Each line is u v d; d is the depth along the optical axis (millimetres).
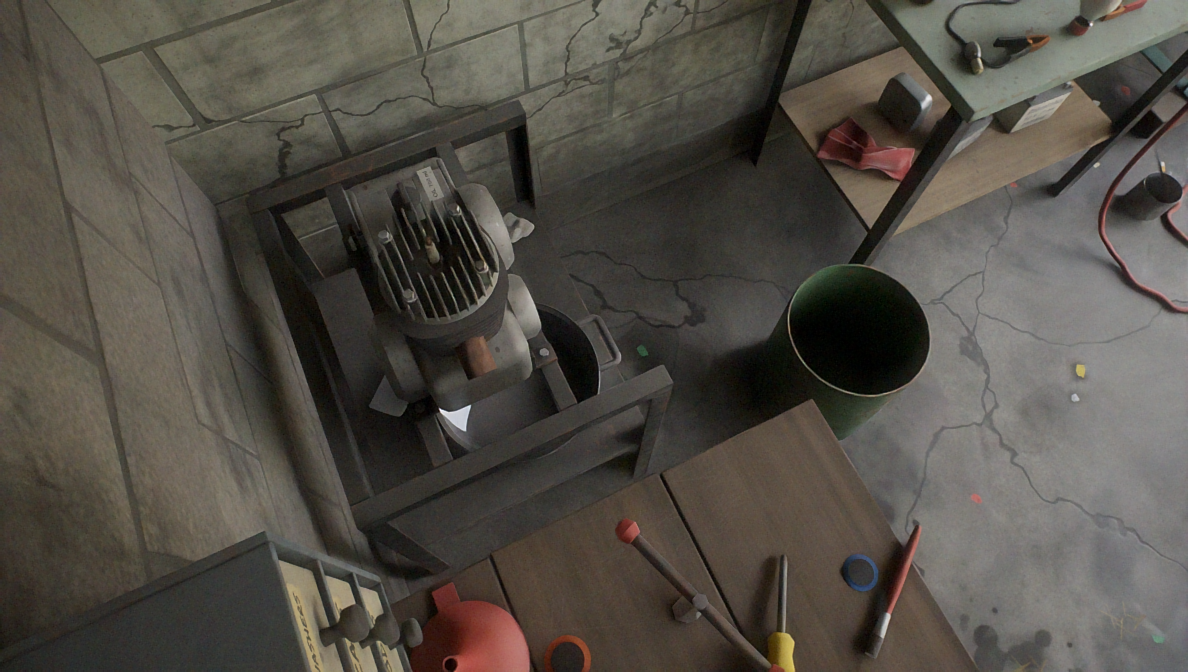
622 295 1906
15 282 583
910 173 1478
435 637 763
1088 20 1303
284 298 1216
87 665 374
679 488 863
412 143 1346
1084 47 1299
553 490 1702
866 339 1752
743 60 1721
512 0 1272
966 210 2032
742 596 817
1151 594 1636
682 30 1535
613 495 859
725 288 1920
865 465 1740
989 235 2002
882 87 1870
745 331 1872
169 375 807
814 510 856
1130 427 1791
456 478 1103
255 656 377
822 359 1806
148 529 622
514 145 1498
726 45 1645
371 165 1325
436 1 1204
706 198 2031
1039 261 1972
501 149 1600
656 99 1697
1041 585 1639
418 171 1167
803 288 1573
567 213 1945
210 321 1033
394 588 1468
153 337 808
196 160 1257
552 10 1335
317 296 1570
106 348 687
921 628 807
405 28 1221
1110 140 1872
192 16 1042
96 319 695
